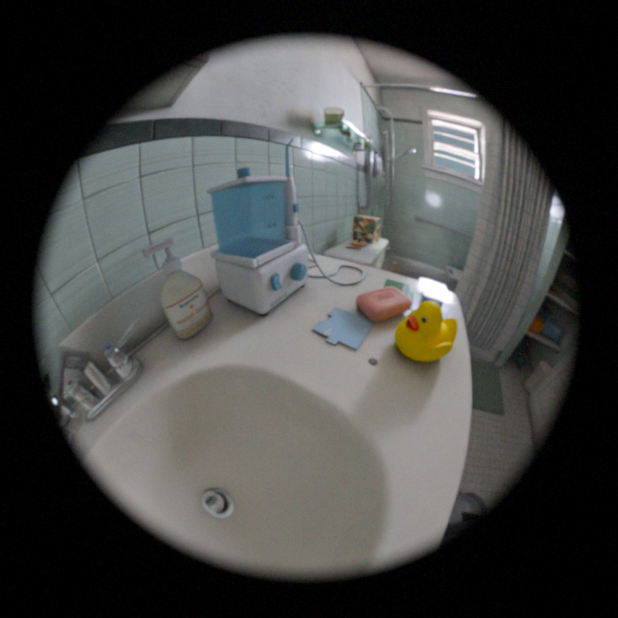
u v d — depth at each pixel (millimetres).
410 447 121
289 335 262
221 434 229
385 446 128
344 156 662
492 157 363
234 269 264
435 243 1488
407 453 116
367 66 427
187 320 239
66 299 94
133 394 152
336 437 172
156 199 199
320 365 218
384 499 84
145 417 149
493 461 356
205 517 105
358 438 145
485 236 676
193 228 292
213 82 121
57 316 79
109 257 159
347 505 117
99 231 126
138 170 140
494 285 740
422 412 150
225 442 224
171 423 184
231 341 252
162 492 110
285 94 268
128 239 182
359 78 452
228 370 216
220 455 207
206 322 275
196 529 79
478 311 884
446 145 864
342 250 736
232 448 220
